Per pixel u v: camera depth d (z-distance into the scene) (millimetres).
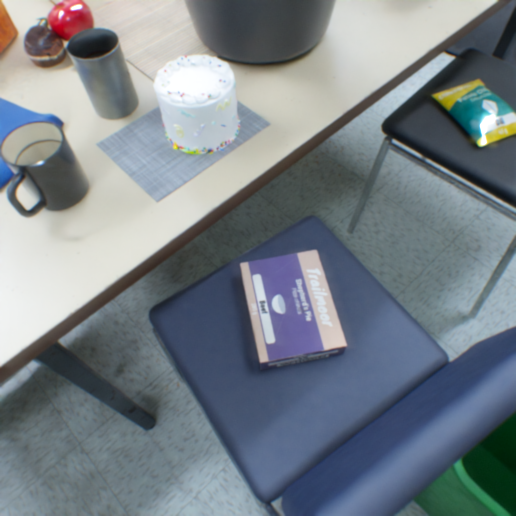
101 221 610
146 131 694
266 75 755
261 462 694
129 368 1264
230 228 1498
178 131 638
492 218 1481
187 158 662
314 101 717
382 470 360
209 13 678
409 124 1058
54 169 557
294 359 753
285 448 703
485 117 1010
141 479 1117
